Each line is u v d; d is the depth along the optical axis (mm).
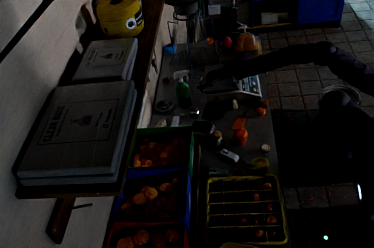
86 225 1175
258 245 1474
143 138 1727
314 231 2073
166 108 2164
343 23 3987
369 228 2033
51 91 1004
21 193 812
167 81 2312
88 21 1292
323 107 1230
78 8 1214
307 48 1403
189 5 2085
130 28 1199
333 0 3720
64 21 1107
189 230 1427
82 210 1153
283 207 1579
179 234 1304
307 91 3294
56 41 1050
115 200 1456
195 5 2145
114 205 1441
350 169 2629
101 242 1289
